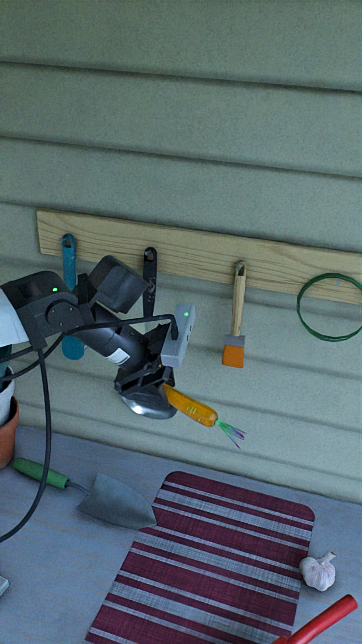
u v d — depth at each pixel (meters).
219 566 1.026
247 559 1.039
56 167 1.008
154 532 1.082
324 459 1.149
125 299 0.817
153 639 0.916
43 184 1.027
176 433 1.223
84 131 0.955
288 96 0.850
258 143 0.887
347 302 0.949
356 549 1.064
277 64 0.825
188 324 0.809
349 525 1.108
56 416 1.314
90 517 1.108
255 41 0.822
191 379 1.146
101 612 0.950
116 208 1.006
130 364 0.852
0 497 1.142
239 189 0.936
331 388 1.071
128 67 0.883
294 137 0.870
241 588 0.992
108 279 0.802
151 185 0.973
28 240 1.095
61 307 0.762
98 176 0.993
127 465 1.220
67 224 1.026
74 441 1.275
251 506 1.138
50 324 0.776
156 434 1.238
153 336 0.840
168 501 1.143
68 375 1.243
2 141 1.017
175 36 0.848
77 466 1.214
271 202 0.930
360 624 0.946
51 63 0.913
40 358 0.769
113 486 1.145
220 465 1.241
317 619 0.870
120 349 0.838
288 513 1.126
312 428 1.129
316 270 0.937
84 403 1.260
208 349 1.094
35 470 1.165
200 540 1.070
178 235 0.976
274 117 0.867
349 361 1.026
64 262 1.049
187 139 0.914
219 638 0.920
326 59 0.806
